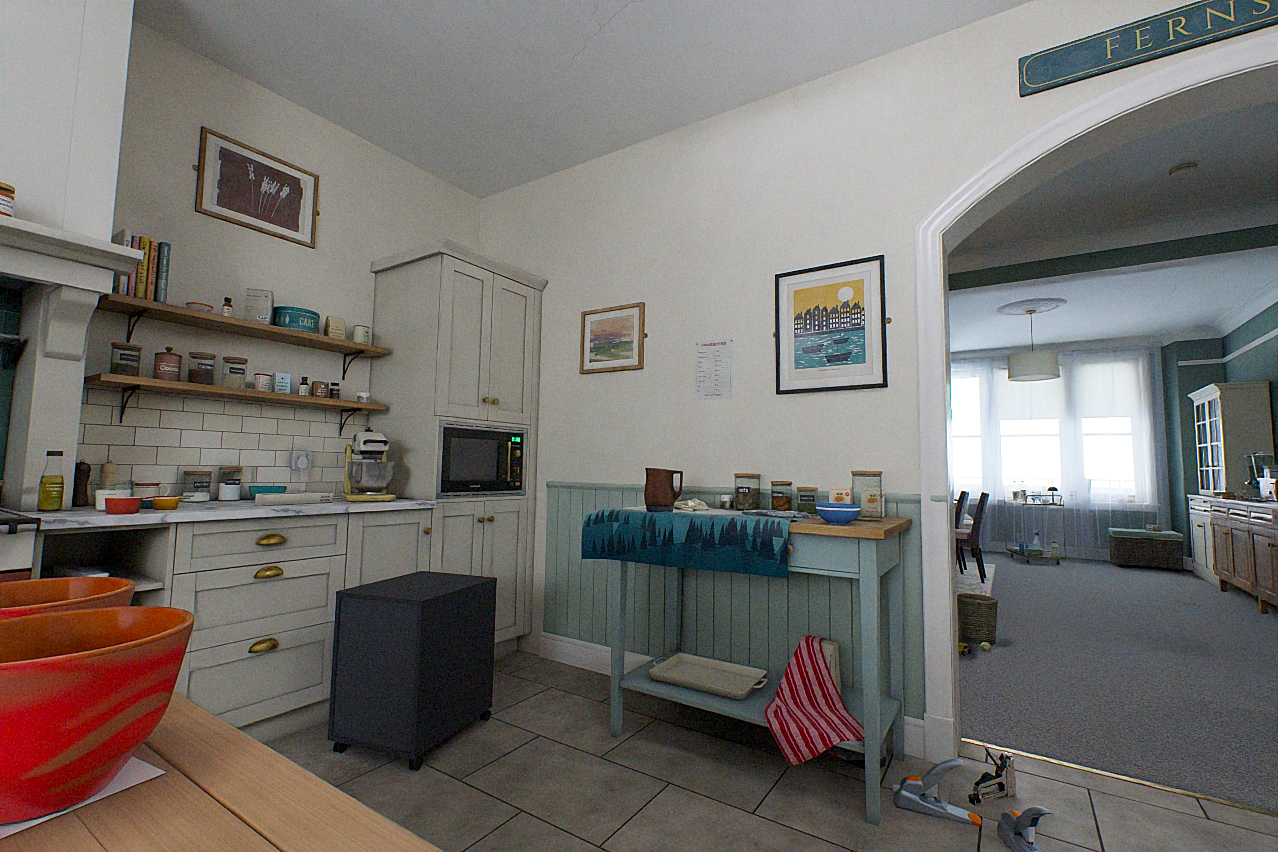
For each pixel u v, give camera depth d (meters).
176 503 2.038
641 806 1.830
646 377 3.019
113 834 0.266
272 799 0.296
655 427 2.964
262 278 2.722
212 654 2.001
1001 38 2.224
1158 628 4.095
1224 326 6.543
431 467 2.803
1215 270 4.954
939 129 2.322
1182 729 2.456
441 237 3.596
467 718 2.270
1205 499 5.932
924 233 2.306
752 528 1.989
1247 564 4.751
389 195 3.300
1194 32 1.889
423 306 2.940
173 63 2.453
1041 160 2.145
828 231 2.542
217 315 2.373
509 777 1.986
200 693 1.975
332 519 2.368
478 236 3.850
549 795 1.881
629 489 3.008
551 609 3.246
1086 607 4.713
